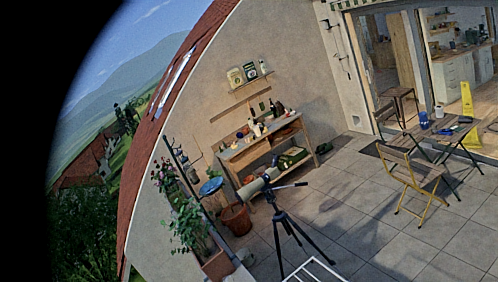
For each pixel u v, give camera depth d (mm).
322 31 4088
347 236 3230
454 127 3002
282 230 3546
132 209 3374
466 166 3726
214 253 1588
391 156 2748
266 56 3708
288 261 3131
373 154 4402
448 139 2858
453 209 3193
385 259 2883
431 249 2852
